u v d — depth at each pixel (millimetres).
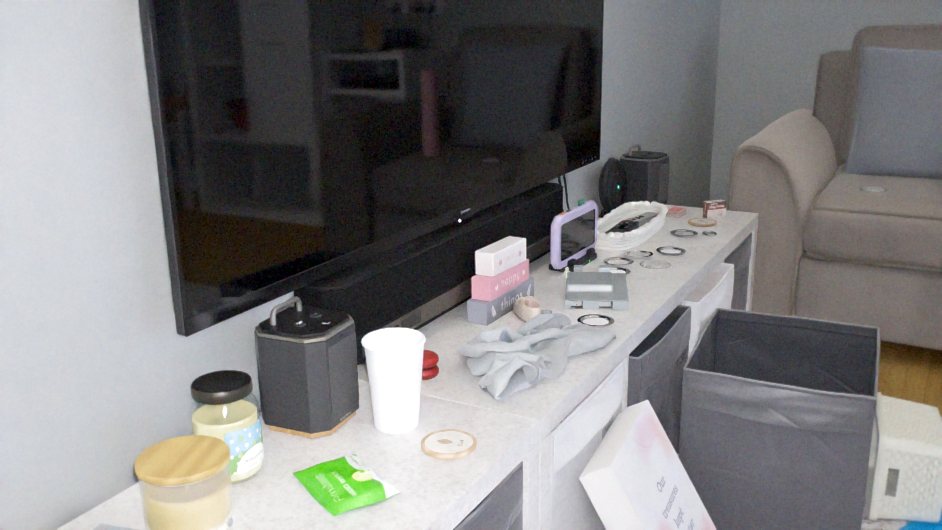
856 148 2777
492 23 1757
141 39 1119
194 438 1088
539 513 1364
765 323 1967
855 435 1576
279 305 1278
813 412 1585
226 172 1177
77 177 1063
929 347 2451
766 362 1988
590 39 2200
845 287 2509
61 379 1077
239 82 1178
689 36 3169
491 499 1206
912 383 2401
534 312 1688
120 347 1149
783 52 3419
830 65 3062
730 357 2016
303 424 1263
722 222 2444
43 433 1065
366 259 1479
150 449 1063
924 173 2689
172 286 1137
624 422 1563
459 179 1718
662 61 2938
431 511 1088
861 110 2788
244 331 1348
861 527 1737
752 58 3479
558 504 1433
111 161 1102
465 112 1707
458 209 1727
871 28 2871
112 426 1153
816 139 2899
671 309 1865
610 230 2273
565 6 2048
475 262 1764
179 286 1131
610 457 1430
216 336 1297
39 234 1028
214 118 1147
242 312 1235
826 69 3068
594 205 2119
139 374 1181
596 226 2146
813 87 3399
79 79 1049
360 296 1435
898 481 1713
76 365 1094
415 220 1598
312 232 1348
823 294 2544
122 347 1151
